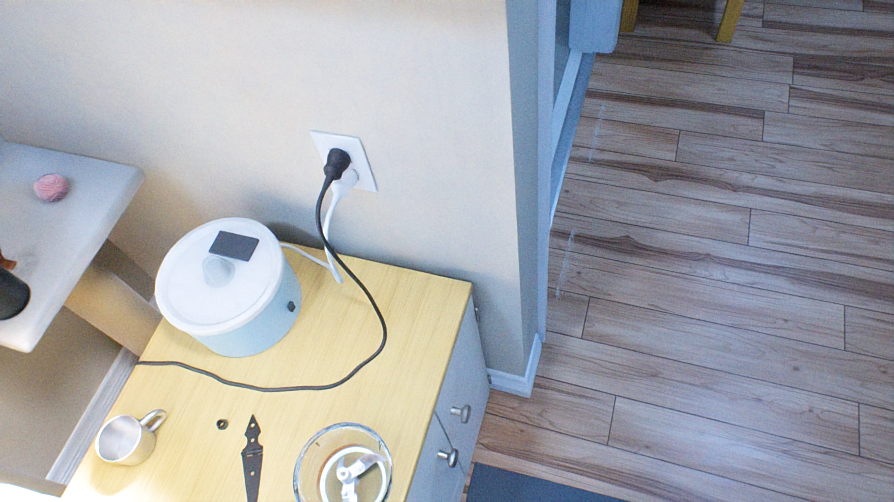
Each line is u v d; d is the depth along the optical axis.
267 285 0.916
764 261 1.567
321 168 0.895
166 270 0.949
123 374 1.565
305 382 0.953
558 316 1.559
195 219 1.195
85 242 0.912
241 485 0.884
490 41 0.602
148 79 0.836
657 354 1.477
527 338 1.293
